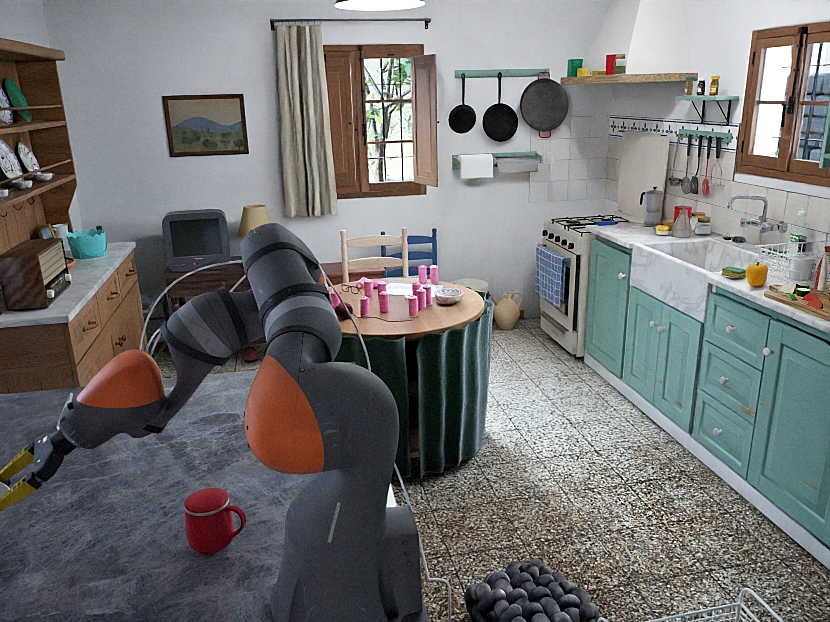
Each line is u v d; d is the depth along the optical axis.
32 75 3.582
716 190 3.877
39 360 2.709
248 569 1.286
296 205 4.683
